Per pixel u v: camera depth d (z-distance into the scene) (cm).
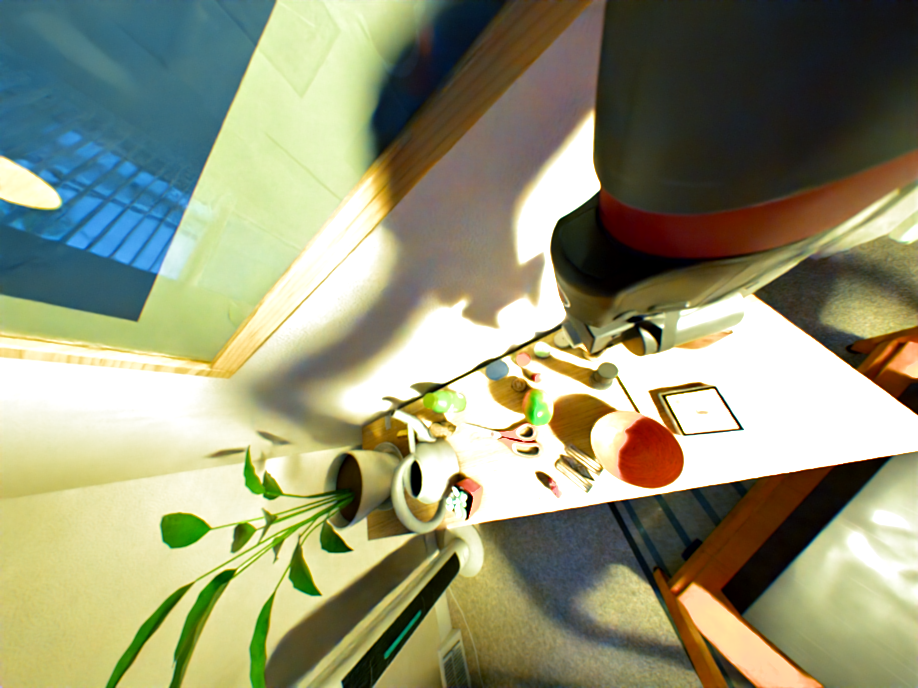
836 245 73.2
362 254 20.3
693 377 34.8
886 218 68.2
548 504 40.3
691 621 60.1
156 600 52.8
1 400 22.8
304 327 26.5
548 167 18.4
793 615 51.3
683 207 5.9
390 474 55.3
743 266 7.7
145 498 58.0
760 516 63.0
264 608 33.3
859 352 69.0
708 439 32.0
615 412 34.8
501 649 97.6
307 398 45.0
